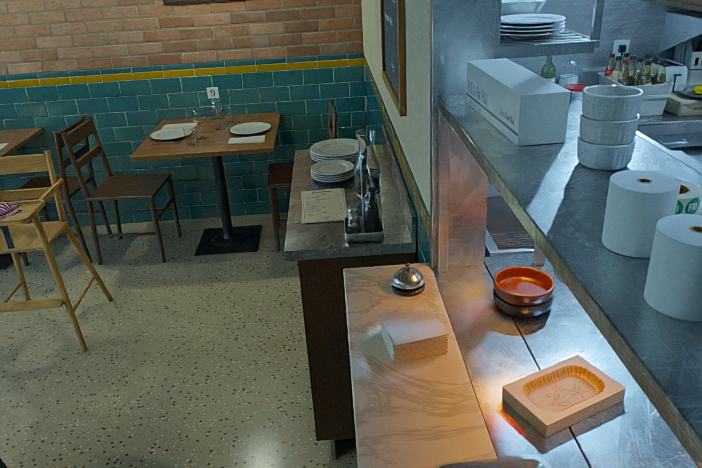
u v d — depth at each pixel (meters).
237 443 2.407
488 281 1.558
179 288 3.535
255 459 2.327
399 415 1.138
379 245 1.919
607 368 1.227
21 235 2.963
